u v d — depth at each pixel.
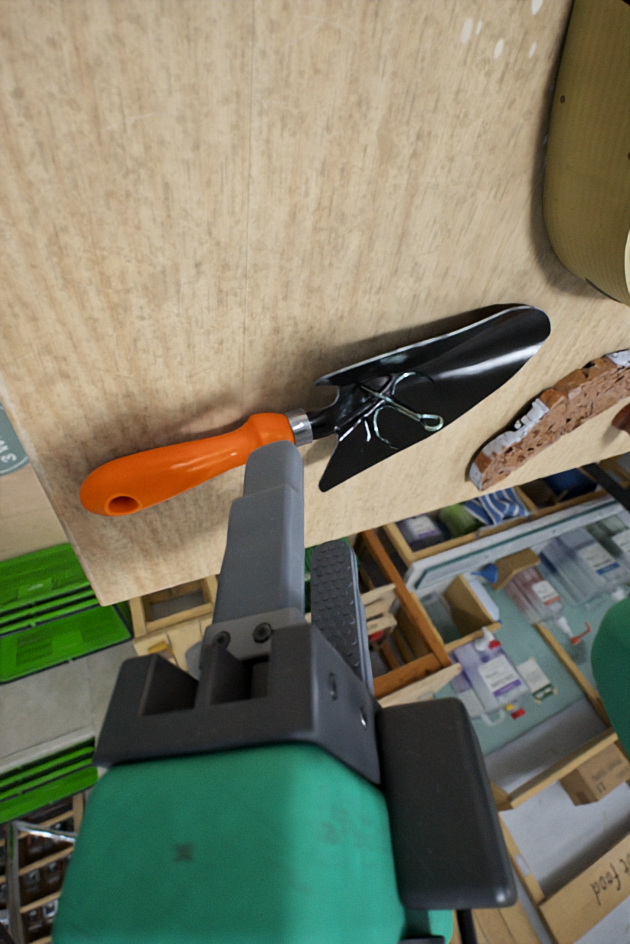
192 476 0.203
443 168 0.169
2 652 1.456
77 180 0.127
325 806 0.063
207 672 0.083
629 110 0.142
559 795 1.762
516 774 1.794
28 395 0.168
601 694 0.109
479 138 0.166
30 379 0.164
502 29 0.142
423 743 0.095
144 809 0.069
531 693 2.010
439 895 0.078
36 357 0.159
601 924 1.491
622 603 0.088
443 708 0.098
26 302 0.144
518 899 1.509
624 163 0.152
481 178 0.178
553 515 2.084
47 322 0.152
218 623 0.106
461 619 2.109
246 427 0.212
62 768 1.409
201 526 0.275
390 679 1.535
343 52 0.130
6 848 1.608
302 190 0.154
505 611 2.293
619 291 0.203
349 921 0.058
